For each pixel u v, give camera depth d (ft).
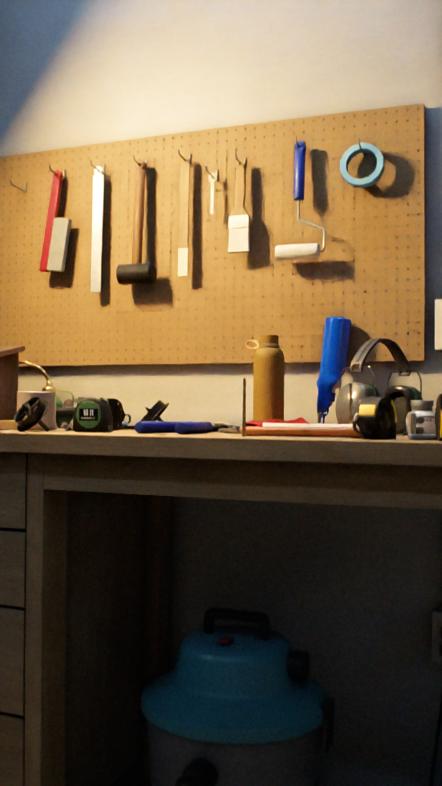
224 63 6.638
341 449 4.035
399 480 4.057
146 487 4.571
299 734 4.715
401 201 5.985
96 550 5.685
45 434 4.671
